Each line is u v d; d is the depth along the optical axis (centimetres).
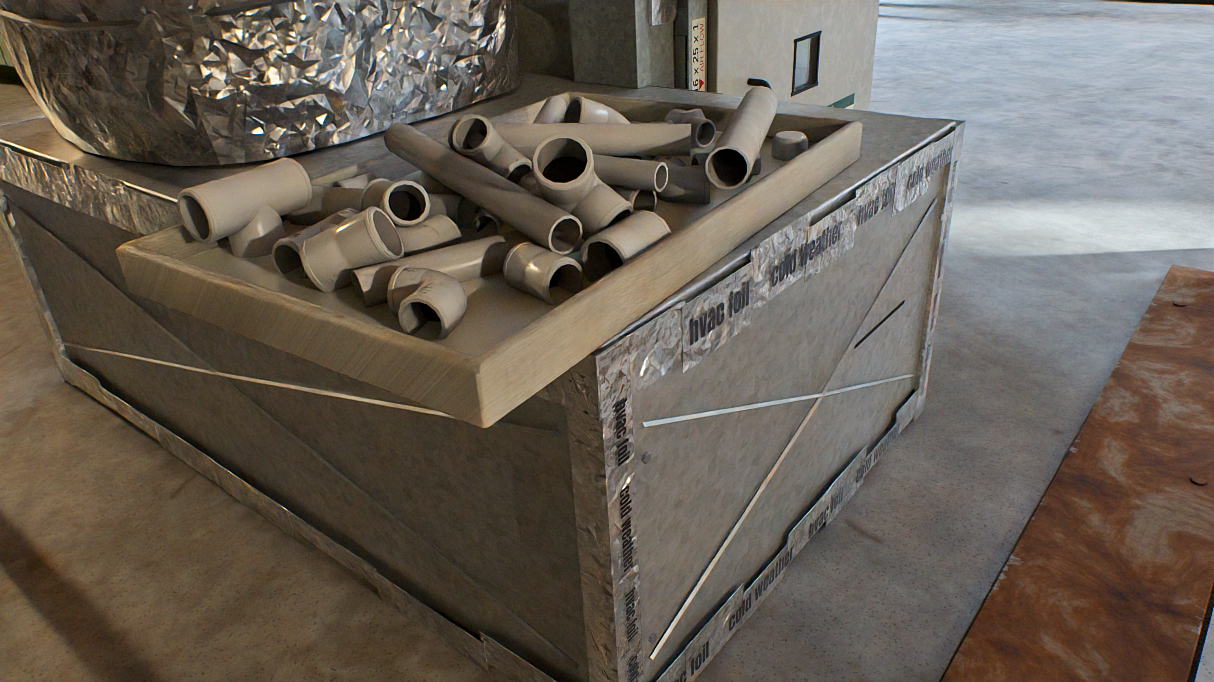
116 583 88.1
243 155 88.1
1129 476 94.1
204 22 80.4
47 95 93.4
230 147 87.3
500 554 67.6
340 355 48.4
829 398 82.4
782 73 131.3
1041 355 118.7
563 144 56.0
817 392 79.6
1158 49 294.5
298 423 81.4
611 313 50.6
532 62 124.6
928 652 75.2
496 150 64.8
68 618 84.0
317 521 88.7
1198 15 349.2
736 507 72.3
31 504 100.5
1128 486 92.6
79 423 115.8
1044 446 100.4
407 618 81.8
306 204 65.1
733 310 61.2
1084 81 258.9
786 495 80.6
